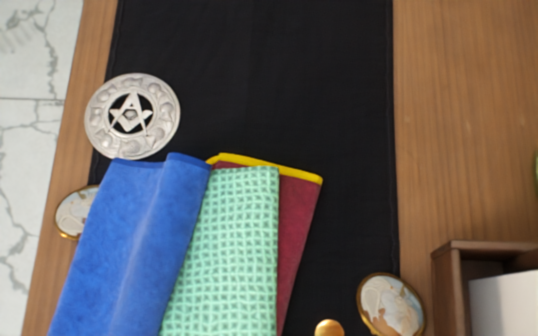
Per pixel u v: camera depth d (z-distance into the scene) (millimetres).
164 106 416
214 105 424
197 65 437
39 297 378
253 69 433
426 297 375
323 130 416
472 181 402
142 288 325
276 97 426
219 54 440
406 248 386
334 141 413
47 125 1362
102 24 452
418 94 427
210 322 337
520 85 428
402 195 399
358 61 436
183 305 342
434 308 368
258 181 363
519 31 445
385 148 410
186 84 431
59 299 362
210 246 353
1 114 1374
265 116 420
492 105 423
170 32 447
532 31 444
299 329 368
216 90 429
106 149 408
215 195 365
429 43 442
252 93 425
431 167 406
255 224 352
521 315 319
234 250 348
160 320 330
